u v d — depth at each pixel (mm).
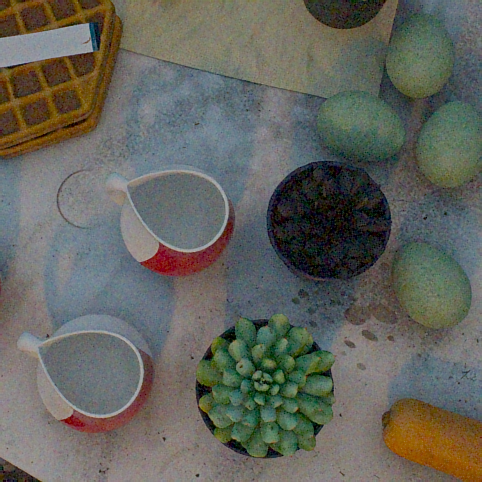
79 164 874
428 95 846
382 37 891
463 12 896
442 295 780
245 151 873
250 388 719
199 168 819
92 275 852
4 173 874
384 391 824
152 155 874
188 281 849
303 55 889
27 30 866
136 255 805
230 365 732
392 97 880
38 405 829
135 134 879
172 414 825
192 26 898
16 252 858
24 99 849
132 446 820
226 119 880
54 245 859
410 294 792
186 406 826
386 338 834
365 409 821
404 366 828
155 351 837
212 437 820
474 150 809
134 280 850
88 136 880
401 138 830
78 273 853
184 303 845
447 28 893
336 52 889
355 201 767
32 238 861
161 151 875
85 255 856
